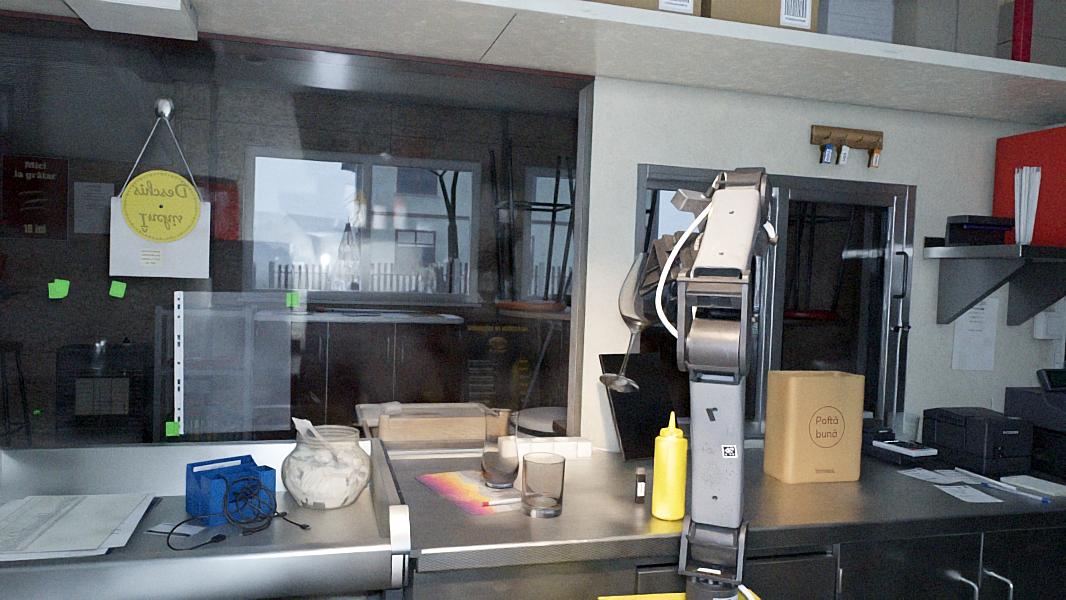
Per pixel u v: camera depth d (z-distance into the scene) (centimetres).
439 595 118.6
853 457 163.4
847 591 139.2
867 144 201.7
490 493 144.8
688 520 96.5
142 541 126.2
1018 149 206.7
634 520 132.3
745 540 94.2
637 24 142.6
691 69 172.7
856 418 163.2
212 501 134.3
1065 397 180.6
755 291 564.2
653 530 127.4
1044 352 223.0
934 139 208.9
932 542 143.9
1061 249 183.6
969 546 146.3
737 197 97.1
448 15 142.0
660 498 132.7
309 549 110.9
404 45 162.1
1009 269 189.9
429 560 115.3
